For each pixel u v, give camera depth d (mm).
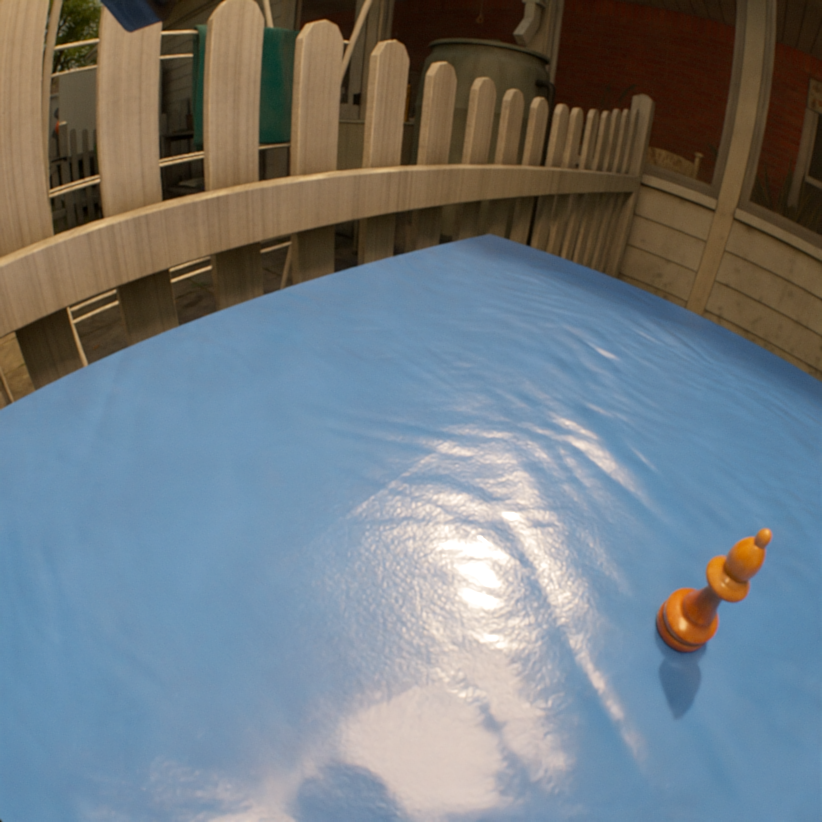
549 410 290
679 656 152
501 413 282
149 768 99
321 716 130
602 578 187
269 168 3265
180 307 1979
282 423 256
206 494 206
